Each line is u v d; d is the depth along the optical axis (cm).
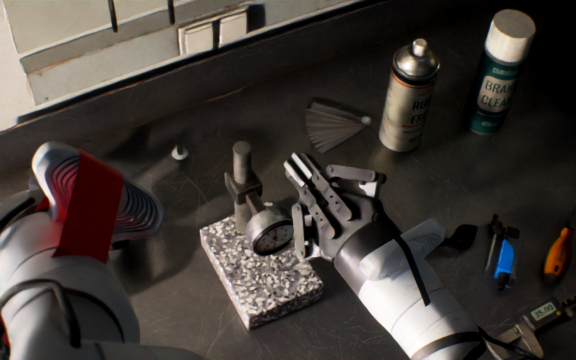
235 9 115.6
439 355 72.0
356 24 130.7
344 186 118.7
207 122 124.9
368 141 123.9
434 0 135.7
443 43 137.6
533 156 123.6
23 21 100.7
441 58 135.4
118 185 48.0
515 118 128.1
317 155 121.9
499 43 110.7
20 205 48.5
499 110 120.9
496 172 121.4
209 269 109.6
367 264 72.6
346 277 79.7
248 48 122.7
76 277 41.2
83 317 39.7
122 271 108.8
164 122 124.5
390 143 122.1
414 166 121.4
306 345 103.5
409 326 74.4
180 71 119.3
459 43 137.8
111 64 112.2
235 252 106.7
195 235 112.7
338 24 128.6
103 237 45.6
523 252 113.1
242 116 125.8
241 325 104.8
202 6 114.9
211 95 126.9
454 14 141.5
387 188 118.8
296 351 103.0
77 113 115.3
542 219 116.6
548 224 116.2
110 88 121.4
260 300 102.6
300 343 103.7
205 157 120.8
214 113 126.0
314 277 104.9
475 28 140.3
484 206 117.6
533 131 126.7
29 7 99.5
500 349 103.0
